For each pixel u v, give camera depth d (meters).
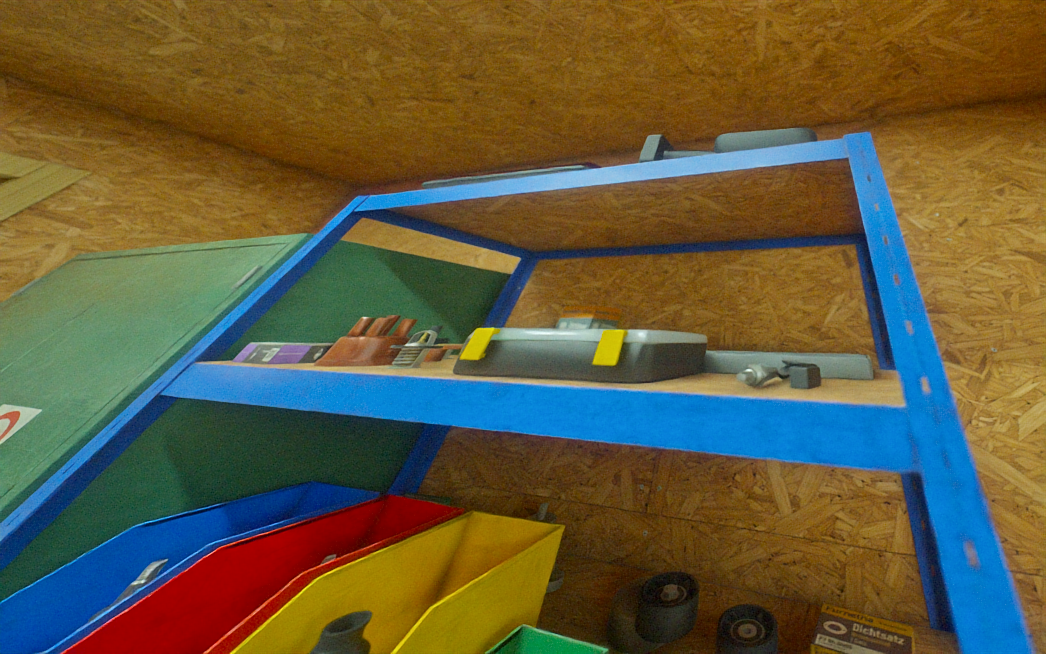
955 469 0.209
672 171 0.477
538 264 0.973
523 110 1.038
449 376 0.354
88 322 0.586
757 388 0.311
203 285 0.575
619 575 0.481
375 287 0.682
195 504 0.469
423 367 0.451
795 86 0.918
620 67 0.867
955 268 0.680
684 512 0.531
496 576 0.332
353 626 0.289
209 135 1.205
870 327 0.645
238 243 0.648
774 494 0.519
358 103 1.022
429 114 1.066
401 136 1.186
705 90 0.940
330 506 0.445
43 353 0.554
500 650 0.297
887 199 0.354
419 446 0.682
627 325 0.773
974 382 0.551
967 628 0.170
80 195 1.006
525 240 0.892
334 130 1.160
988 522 0.192
